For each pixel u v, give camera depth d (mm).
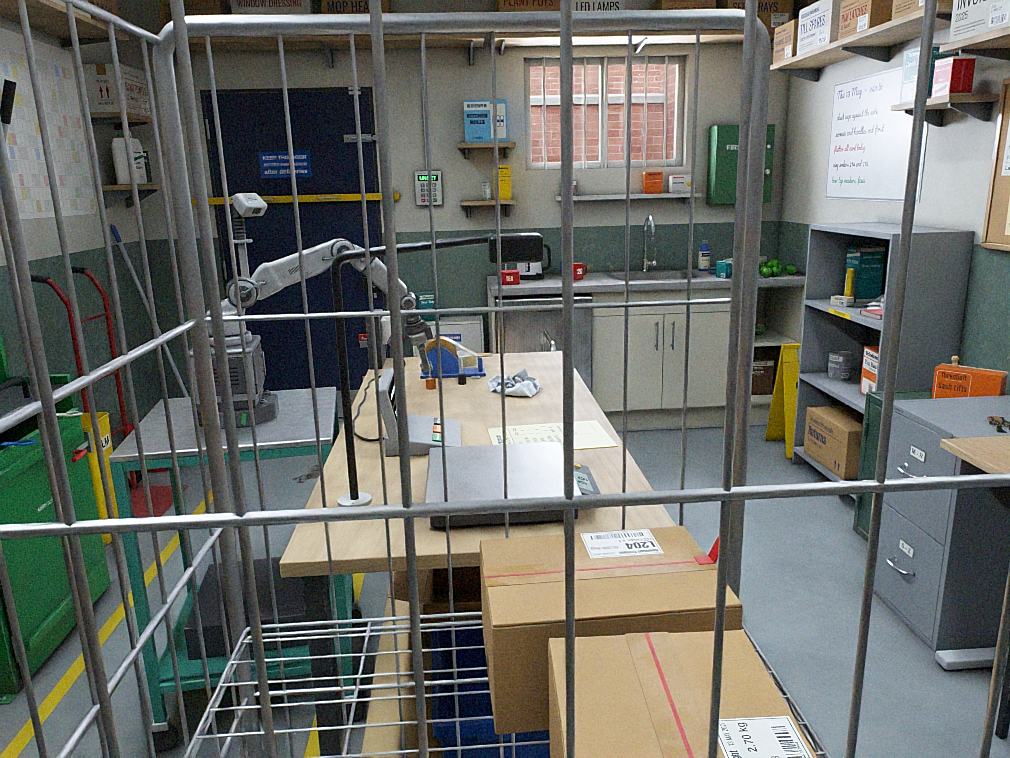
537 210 4784
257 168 4605
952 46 2743
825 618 2653
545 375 2560
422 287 4857
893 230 3197
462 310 1074
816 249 3776
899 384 3211
